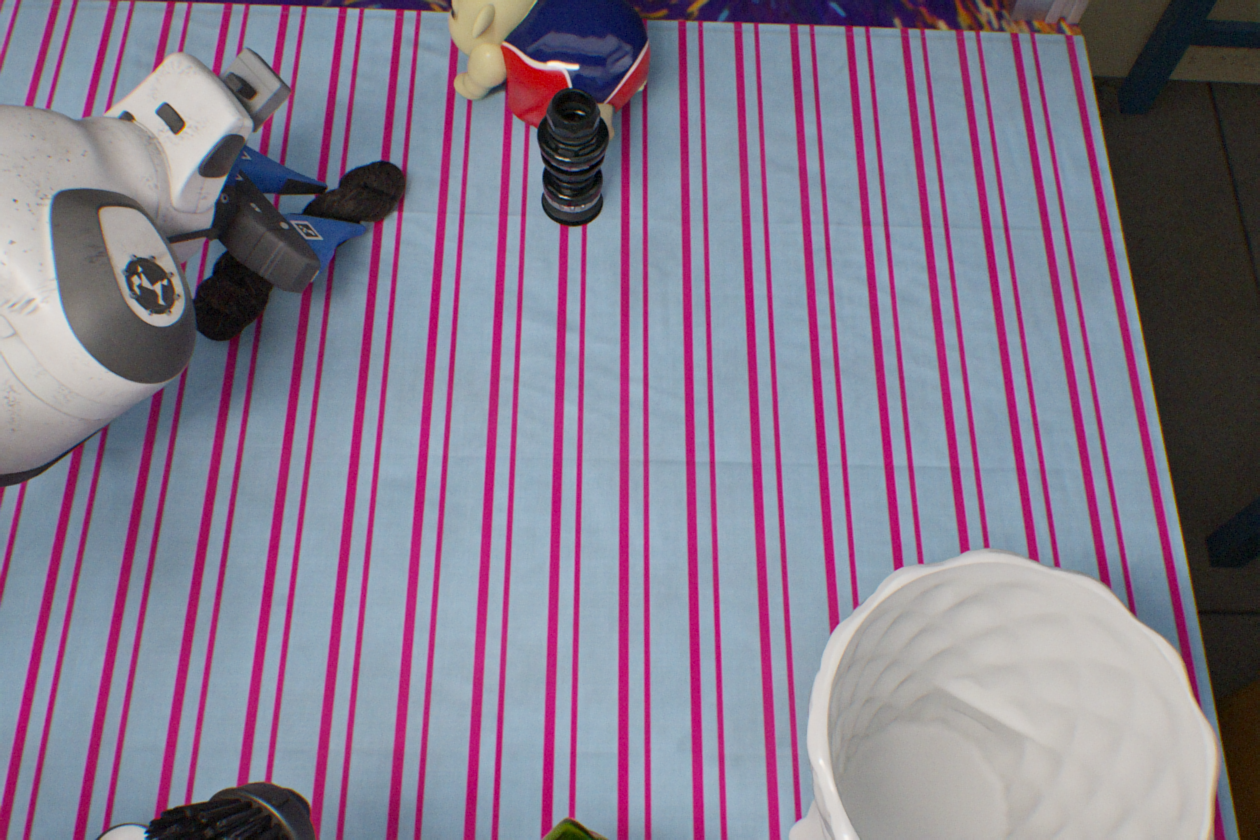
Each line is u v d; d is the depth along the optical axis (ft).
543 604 2.789
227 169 2.510
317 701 2.675
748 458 2.966
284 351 3.027
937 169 3.355
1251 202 6.978
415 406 2.982
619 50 3.143
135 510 2.837
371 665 2.713
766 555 2.864
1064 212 3.314
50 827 2.540
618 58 3.144
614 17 3.160
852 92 3.453
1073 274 3.233
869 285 3.189
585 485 2.916
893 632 2.245
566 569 2.827
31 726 2.623
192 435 2.922
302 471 2.897
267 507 2.855
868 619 2.093
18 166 2.148
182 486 2.867
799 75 3.469
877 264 3.217
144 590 2.760
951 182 3.339
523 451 2.946
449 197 3.241
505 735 2.663
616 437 2.973
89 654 2.694
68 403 2.224
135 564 2.784
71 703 2.648
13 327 2.151
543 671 2.725
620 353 3.071
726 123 3.387
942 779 2.544
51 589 2.750
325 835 2.561
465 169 3.281
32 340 2.151
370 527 2.847
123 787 2.581
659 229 3.231
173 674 2.685
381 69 3.407
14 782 2.574
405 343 3.053
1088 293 3.210
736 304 3.146
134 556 2.791
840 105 3.431
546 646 2.749
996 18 3.596
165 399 2.958
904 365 3.095
